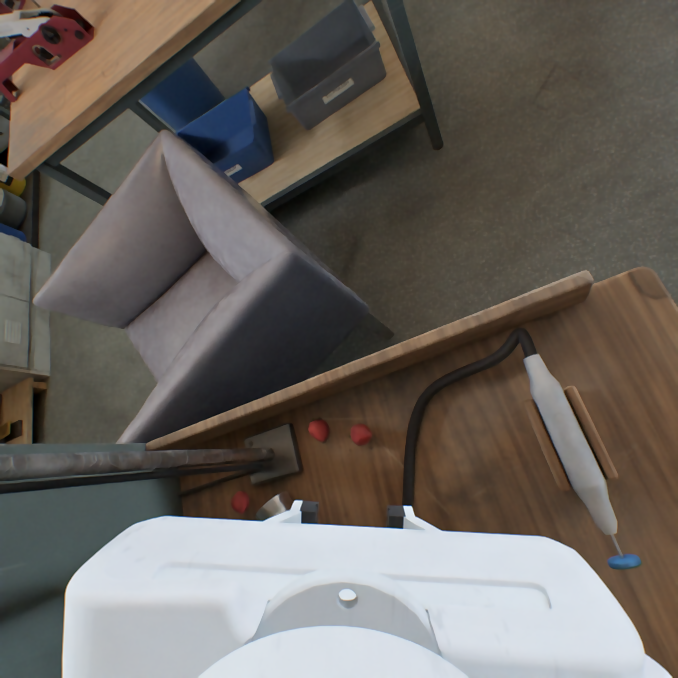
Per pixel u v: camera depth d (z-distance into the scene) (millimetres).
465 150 1506
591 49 1386
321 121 1574
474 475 381
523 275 1314
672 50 1272
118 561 142
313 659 76
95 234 1159
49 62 1214
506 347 364
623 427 340
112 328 2172
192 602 115
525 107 1442
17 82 1285
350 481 432
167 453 331
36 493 381
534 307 351
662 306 347
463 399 401
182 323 1226
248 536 170
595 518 304
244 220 900
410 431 406
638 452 332
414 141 1613
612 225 1233
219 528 176
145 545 159
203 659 115
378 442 429
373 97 1497
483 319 361
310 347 1101
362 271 1580
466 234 1430
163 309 1292
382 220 1594
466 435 392
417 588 143
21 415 2179
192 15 929
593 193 1278
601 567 325
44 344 2358
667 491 318
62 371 2278
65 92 1121
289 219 1805
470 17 1631
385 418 431
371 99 1499
